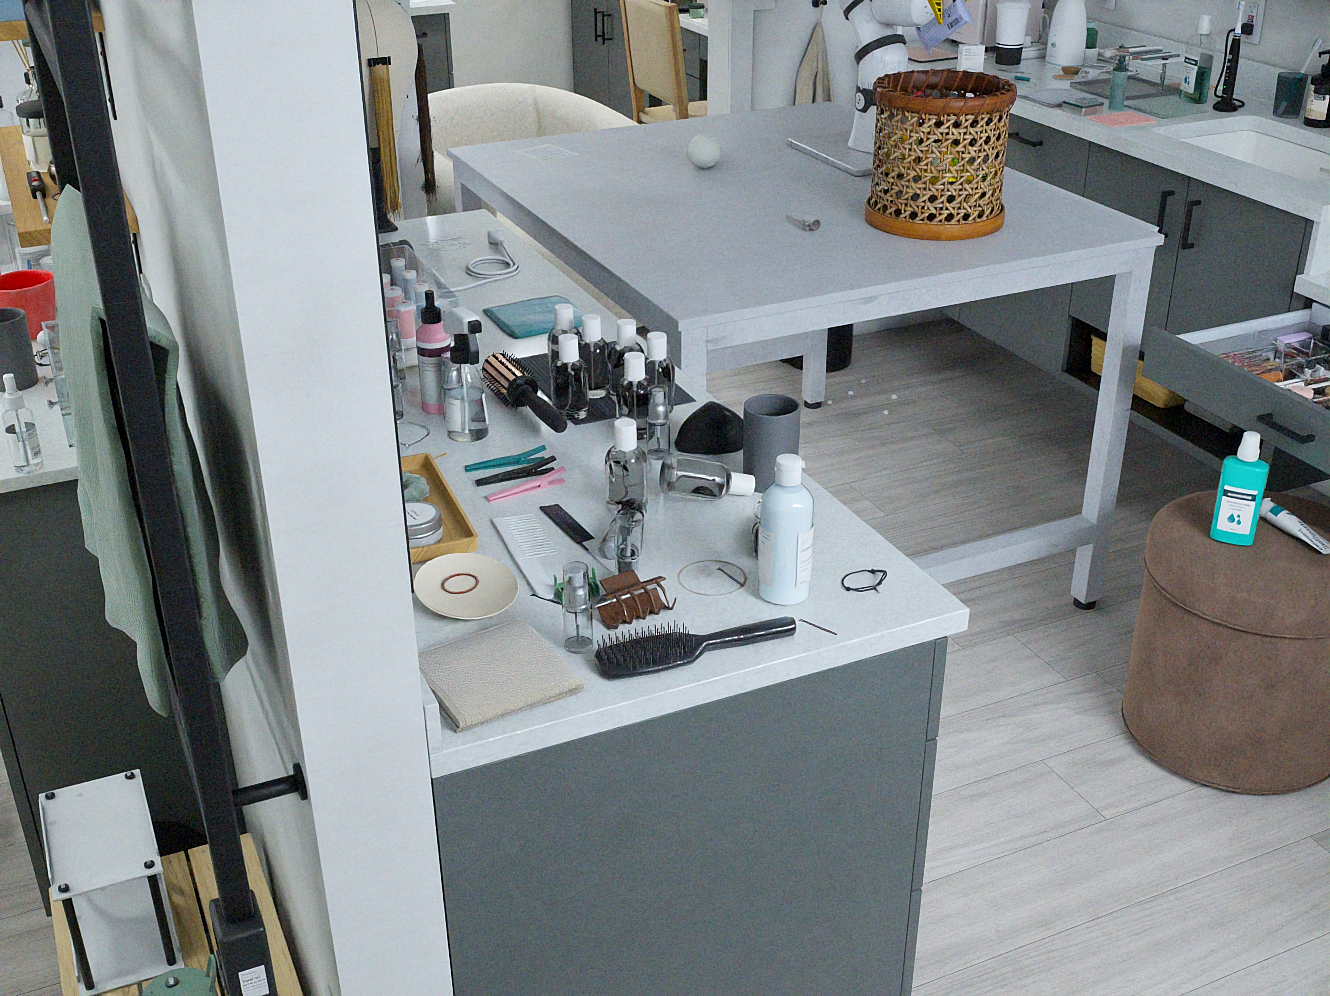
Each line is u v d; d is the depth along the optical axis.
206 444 1.691
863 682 1.692
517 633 1.641
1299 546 2.653
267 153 1.160
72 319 1.433
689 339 2.554
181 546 1.300
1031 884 2.537
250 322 1.213
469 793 1.523
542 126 4.947
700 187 3.225
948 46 4.330
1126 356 3.020
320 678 1.388
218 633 1.441
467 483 2.005
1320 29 3.514
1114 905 2.489
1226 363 2.710
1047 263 2.810
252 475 1.339
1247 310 3.179
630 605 1.708
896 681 1.714
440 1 5.305
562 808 1.584
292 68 1.140
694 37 5.589
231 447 1.453
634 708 1.566
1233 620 2.568
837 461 3.979
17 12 1.797
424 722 1.460
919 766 1.796
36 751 2.236
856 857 1.820
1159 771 2.803
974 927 2.449
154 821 2.376
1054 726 2.932
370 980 1.577
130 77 1.649
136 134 1.720
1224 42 3.796
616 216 3.044
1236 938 2.417
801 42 4.263
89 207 1.146
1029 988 2.329
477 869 1.572
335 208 1.202
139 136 1.690
